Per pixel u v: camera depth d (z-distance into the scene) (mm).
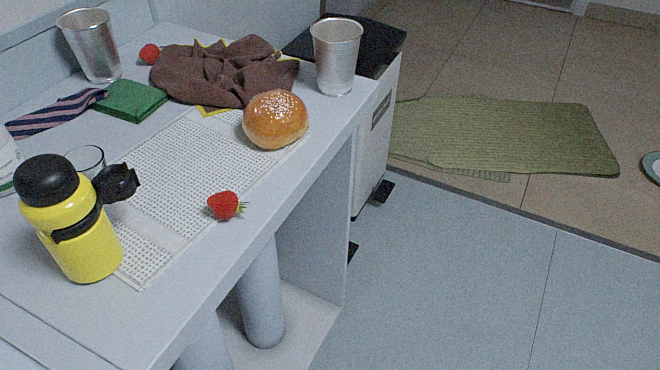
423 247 1679
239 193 610
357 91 788
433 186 1902
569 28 2918
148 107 726
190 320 487
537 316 1486
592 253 1666
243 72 755
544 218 1781
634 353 1400
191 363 818
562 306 1512
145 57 819
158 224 571
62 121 719
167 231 563
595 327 1460
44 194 415
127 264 529
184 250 543
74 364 449
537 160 2011
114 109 721
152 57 823
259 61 845
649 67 2588
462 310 1499
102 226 479
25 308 492
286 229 1239
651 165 1978
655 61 2636
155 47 823
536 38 2820
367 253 1658
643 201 1852
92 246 474
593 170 1967
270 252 1001
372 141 1579
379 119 1562
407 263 1629
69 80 806
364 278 1583
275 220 601
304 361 1253
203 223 573
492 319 1477
